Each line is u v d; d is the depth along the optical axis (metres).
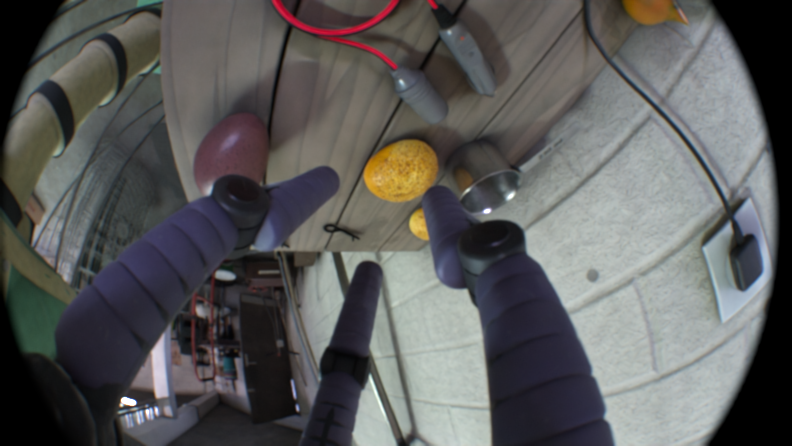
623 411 0.082
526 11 0.098
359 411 0.716
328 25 0.102
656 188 0.107
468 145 0.217
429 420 0.365
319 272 1.350
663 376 0.058
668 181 0.093
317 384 1.268
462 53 0.119
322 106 0.154
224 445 1.283
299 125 0.162
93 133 0.389
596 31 0.097
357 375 0.059
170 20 0.052
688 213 0.072
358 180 0.242
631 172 0.134
